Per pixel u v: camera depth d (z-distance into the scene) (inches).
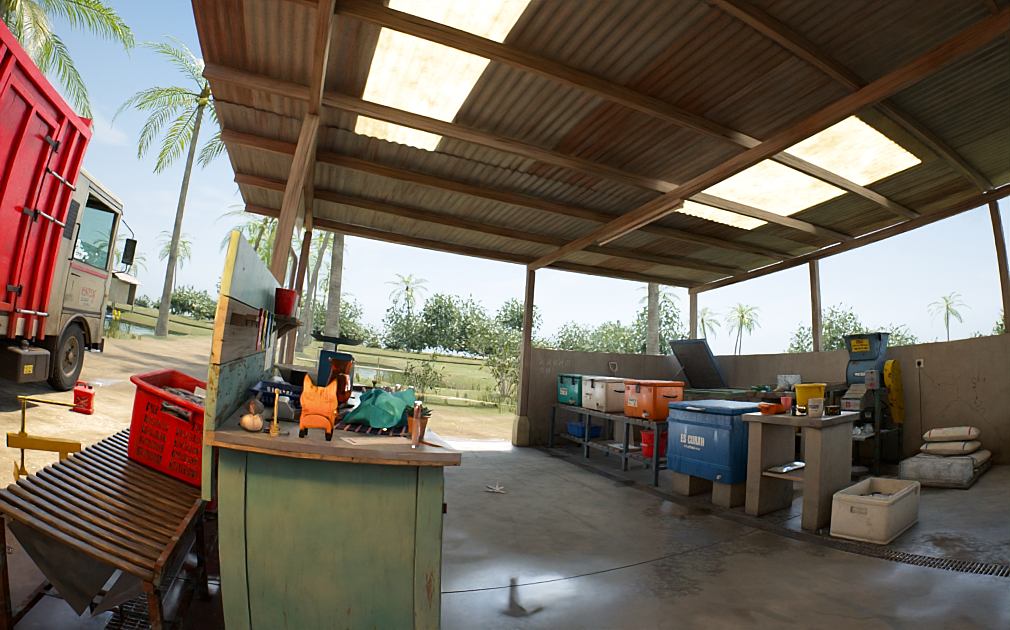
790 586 66.43
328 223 195.80
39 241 92.34
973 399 133.63
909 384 158.25
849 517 86.34
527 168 150.13
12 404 75.57
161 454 48.57
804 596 61.73
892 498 81.83
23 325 83.51
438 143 136.01
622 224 172.32
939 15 77.87
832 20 84.60
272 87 100.86
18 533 19.98
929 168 140.29
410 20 84.96
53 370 105.91
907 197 164.37
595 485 145.41
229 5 79.26
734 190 163.04
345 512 36.80
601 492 136.94
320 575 33.61
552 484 144.06
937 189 156.05
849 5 80.45
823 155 136.12
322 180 158.31
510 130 128.52
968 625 39.32
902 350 164.77
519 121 124.00
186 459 50.55
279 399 45.26
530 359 223.97
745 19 80.51
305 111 118.33
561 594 67.57
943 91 101.19
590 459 187.99
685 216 187.11
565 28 91.33
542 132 129.32
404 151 139.29
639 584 72.22
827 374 193.04
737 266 258.44
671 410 145.71
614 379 183.95
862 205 173.34
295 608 31.24
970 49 74.50
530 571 76.41
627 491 138.79
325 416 39.85
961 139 121.43
